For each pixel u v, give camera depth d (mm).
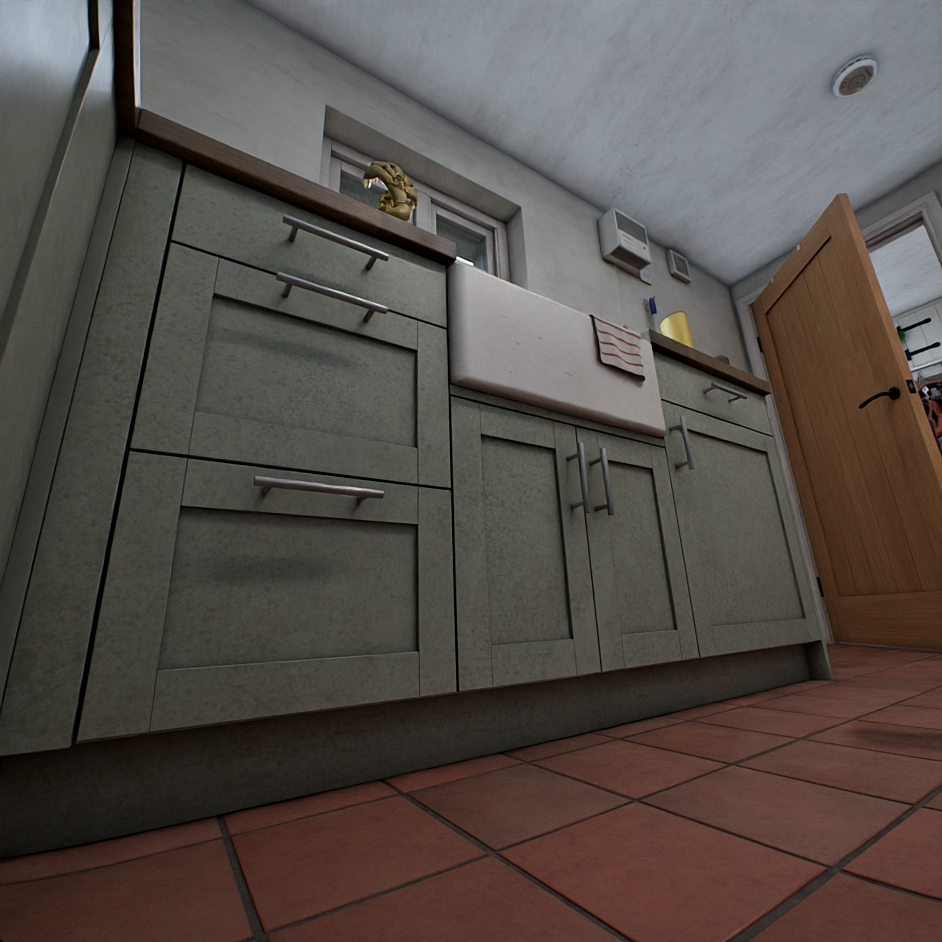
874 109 1988
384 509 705
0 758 458
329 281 760
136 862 435
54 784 474
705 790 556
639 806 519
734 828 458
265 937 327
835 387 2262
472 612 738
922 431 1798
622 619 923
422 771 673
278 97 1520
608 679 917
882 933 298
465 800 558
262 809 553
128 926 338
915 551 1869
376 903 360
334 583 643
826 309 2289
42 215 418
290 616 602
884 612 2030
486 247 2084
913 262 2917
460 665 702
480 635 735
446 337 863
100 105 525
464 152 1967
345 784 620
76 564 493
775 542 1337
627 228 2327
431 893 370
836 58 1792
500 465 861
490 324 899
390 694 635
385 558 693
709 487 1224
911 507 1875
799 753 677
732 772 612
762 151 2160
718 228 2597
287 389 681
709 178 2288
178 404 590
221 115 1387
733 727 844
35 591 470
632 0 1598
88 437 529
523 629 791
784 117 2010
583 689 877
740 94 1912
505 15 1624
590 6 1609
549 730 813
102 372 553
